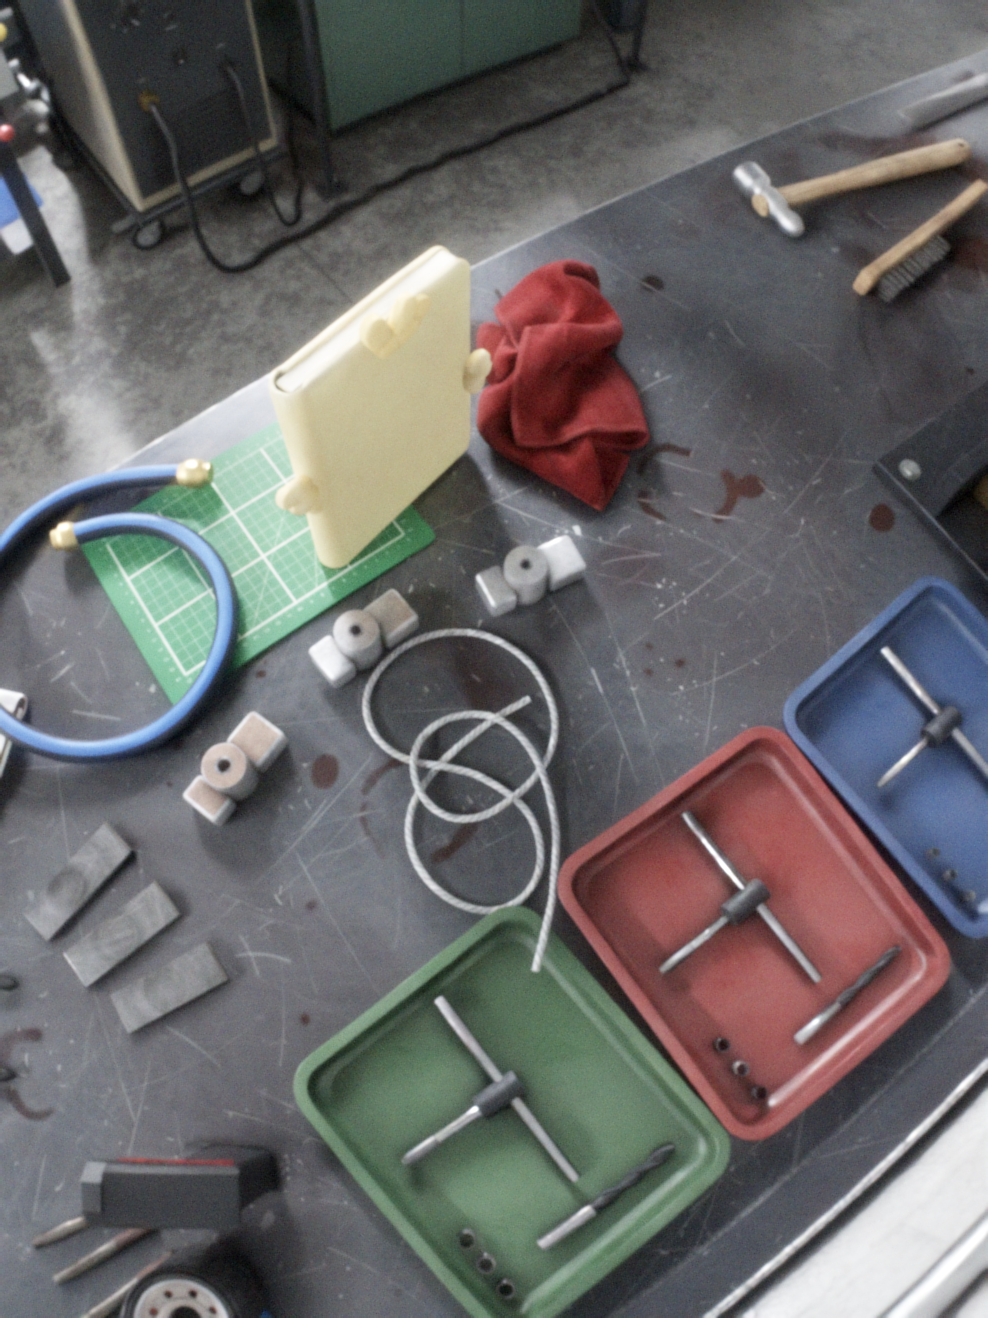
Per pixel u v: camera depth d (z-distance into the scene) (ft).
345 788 2.155
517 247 2.805
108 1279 1.717
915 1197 1.441
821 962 2.000
